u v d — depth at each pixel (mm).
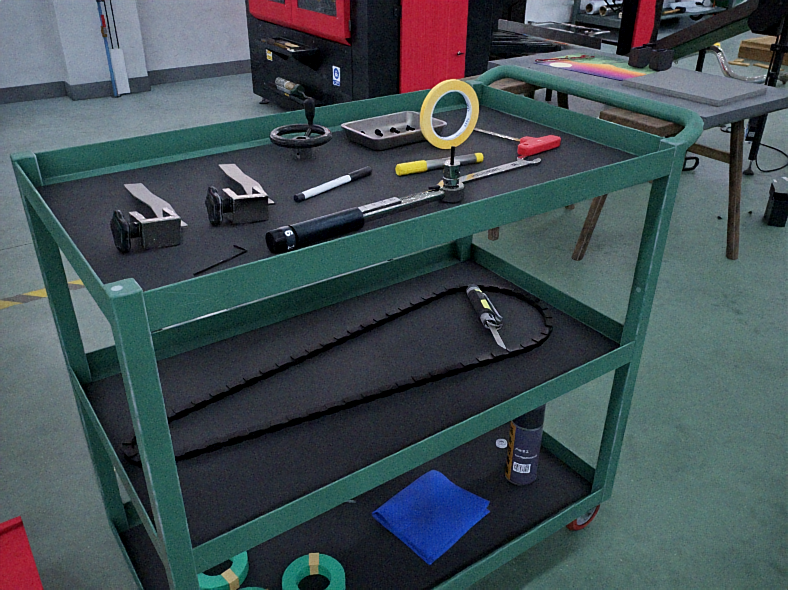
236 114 4416
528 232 2893
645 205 3157
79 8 4474
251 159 1120
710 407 1906
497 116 1351
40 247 1048
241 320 1341
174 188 1007
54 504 1585
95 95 4734
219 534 904
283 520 903
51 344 2147
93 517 1553
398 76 3786
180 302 689
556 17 7050
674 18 7977
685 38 3630
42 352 2110
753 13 3221
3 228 2888
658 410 1893
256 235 870
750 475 1682
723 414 1880
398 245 822
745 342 2187
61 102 4638
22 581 1198
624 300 2409
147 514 882
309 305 1412
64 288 1094
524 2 5514
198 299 699
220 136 1166
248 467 1010
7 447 1747
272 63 4326
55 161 1036
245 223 902
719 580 1422
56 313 1103
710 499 1613
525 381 1195
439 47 3664
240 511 938
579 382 1183
